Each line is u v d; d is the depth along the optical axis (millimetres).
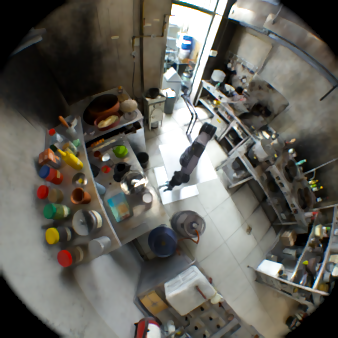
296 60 752
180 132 2381
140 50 1080
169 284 646
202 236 1647
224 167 1966
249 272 1438
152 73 1423
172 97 2122
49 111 653
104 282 462
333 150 829
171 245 1048
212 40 1299
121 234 761
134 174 847
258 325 886
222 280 1366
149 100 1583
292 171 1417
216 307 616
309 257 836
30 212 276
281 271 977
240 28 1044
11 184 220
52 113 703
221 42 1352
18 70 241
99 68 1033
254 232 1758
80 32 538
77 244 402
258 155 1275
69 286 252
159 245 1022
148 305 551
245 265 1493
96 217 417
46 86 616
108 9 465
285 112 1352
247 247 1633
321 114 834
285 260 1353
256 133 1579
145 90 1649
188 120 2569
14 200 215
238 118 1735
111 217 869
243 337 775
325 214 1023
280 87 1209
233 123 1825
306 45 364
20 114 314
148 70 1347
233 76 1824
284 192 1394
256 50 1139
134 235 774
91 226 372
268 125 1737
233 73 1781
